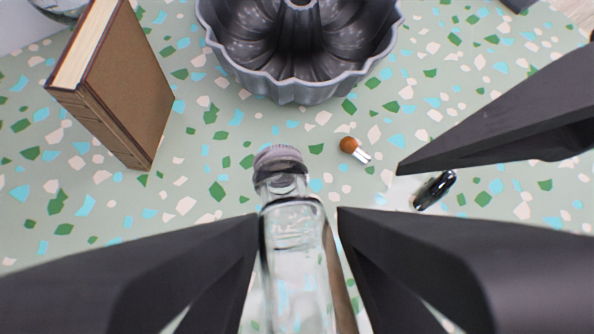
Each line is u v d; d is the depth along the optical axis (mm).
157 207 428
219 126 474
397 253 62
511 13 575
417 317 77
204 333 77
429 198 417
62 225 415
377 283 85
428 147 118
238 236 90
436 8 572
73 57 300
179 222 423
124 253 57
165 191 436
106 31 308
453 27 558
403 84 512
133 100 374
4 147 450
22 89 483
